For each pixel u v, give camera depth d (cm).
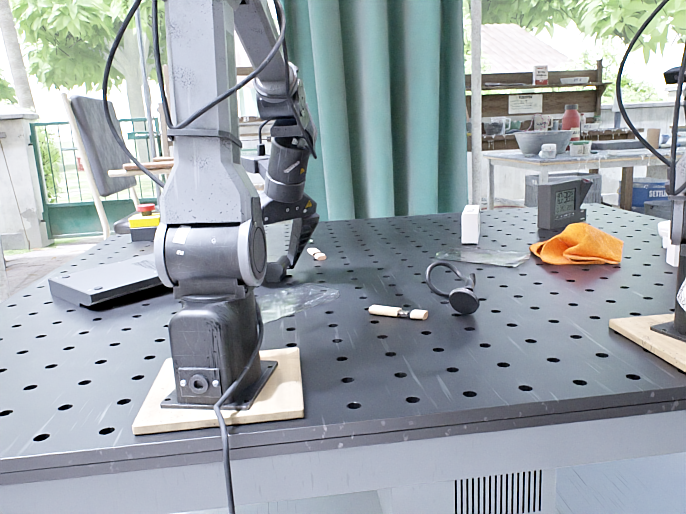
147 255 99.5
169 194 48.1
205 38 46.5
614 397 48.9
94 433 46.5
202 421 46.2
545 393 49.6
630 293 76.2
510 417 48.1
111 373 58.3
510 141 435.3
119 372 58.4
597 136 443.7
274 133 78.7
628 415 49.6
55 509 46.0
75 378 57.5
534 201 493.0
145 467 45.1
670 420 51.4
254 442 45.7
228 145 47.7
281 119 79.0
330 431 46.3
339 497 114.1
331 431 46.3
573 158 247.4
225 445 42.3
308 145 75.3
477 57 183.2
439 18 173.7
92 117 235.7
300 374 53.7
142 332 70.2
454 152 192.8
